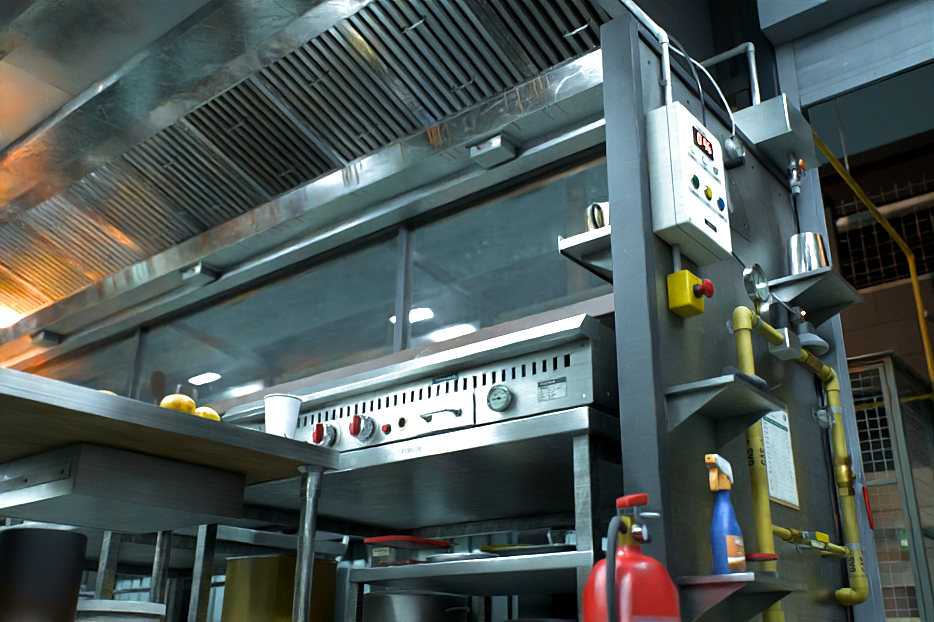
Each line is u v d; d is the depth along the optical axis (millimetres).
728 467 1732
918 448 4286
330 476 2194
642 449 1694
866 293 4995
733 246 2265
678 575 1642
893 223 6998
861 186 6303
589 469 1735
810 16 2835
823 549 2094
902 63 2665
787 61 2928
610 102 2006
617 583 1418
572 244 2012
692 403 1732
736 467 1963
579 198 7284
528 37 3106
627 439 1721
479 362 2013
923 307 4778
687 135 1952
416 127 3573
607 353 1896
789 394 2341
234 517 2127
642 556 1466
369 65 3358
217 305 7603
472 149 3440
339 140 3716
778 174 2681
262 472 2167
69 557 1714
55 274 5045
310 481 2071
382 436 2160
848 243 7333
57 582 1684
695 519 1749
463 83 3320
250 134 3810
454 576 1879
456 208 3800
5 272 5138
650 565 1441
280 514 2675
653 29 2197
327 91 3507
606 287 6576
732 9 3231
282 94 3574
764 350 2269
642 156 1923
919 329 4758
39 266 5003
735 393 1745
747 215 2405
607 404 1846
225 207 4217
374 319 9058
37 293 5242
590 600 1440
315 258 4282
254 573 2358
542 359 1918
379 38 3262
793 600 2044
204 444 1899
